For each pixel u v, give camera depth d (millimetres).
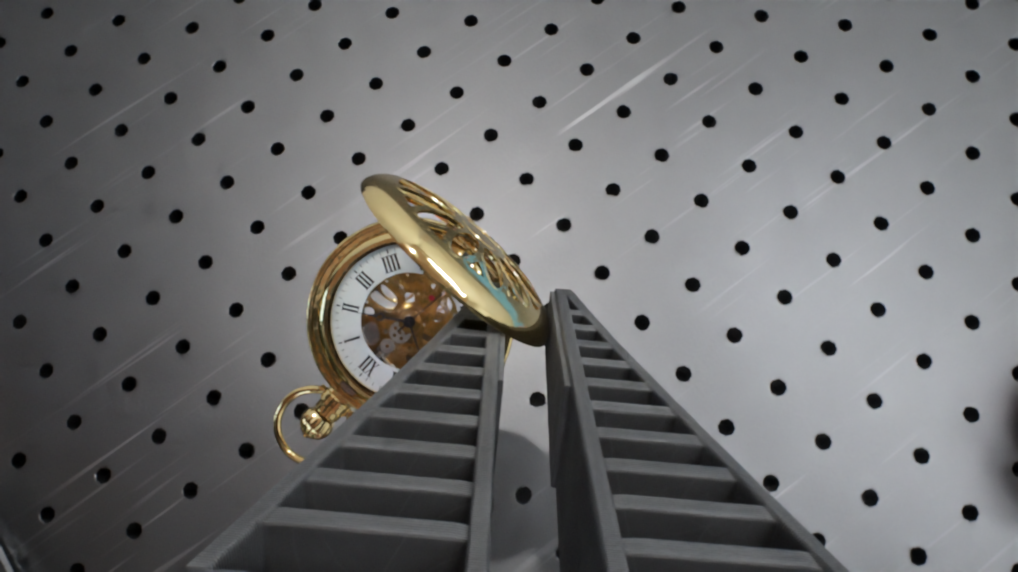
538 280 302
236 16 340
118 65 337
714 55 323
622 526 89
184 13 342
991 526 270
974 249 296
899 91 315
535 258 304
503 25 332
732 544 90
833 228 301
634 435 106
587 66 328
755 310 294
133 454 292
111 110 331
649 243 303
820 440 291
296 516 80
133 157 325
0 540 286
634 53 325
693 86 320
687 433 110
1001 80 314
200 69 334
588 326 147
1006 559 266
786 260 299
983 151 306
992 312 289
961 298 291
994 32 320
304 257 309
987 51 318
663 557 80
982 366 284
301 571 82
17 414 298
